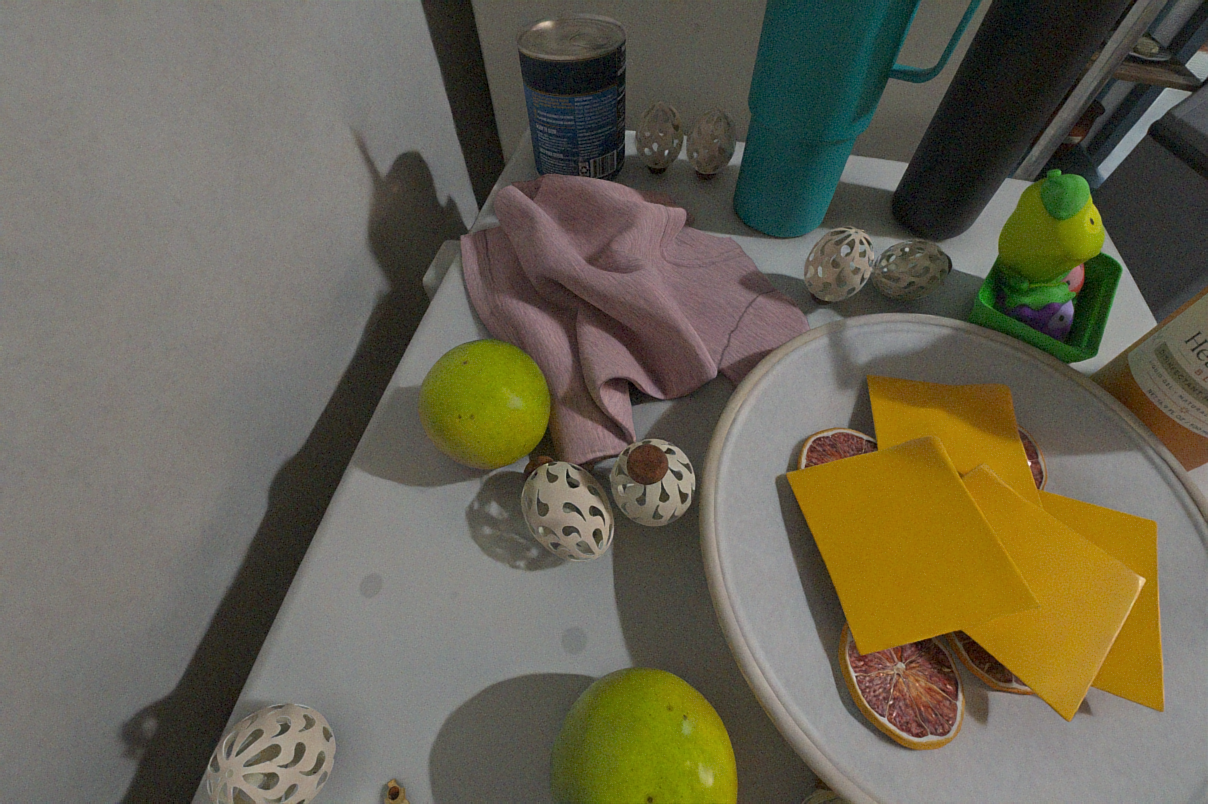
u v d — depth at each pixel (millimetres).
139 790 296
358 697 223
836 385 275
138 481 278
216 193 299
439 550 261
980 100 290
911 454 233
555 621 240
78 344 235
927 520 217
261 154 327
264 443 377
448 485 281
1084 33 240
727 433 252
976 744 182
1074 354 259
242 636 377
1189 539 215
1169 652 193
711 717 171
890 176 428
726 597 207
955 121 310
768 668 194
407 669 229
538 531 232
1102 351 317
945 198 345
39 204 207
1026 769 175
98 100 222
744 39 438
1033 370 269
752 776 202
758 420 261
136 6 229
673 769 149
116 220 243
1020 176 514
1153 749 173
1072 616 189
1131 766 171
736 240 384
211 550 338
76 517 245
